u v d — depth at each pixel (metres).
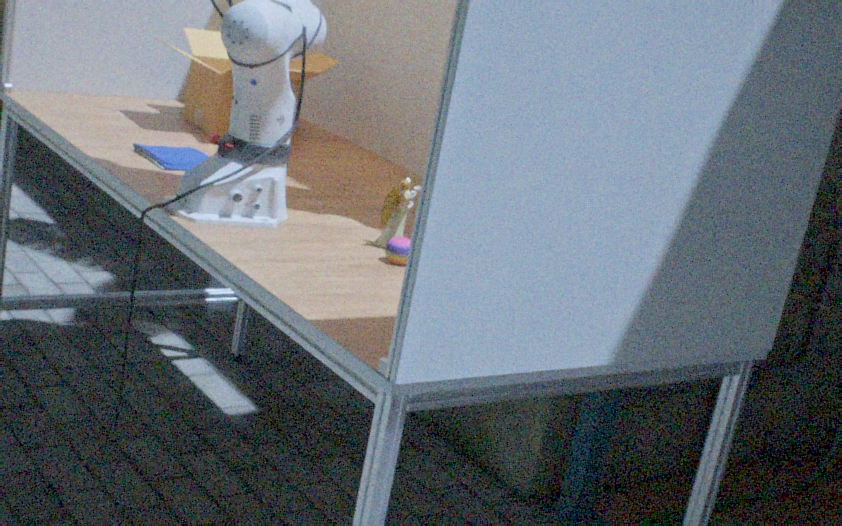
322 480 2.856
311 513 2.697
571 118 1.567
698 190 1.755
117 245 4.263
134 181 2.274
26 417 2.888
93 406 3.010
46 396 3.015
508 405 3.005
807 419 3.529
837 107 1.872
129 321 2.150
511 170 1.540
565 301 1.677
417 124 2.779
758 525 3.053
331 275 1.942
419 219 1.507
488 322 1.608
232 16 2.009
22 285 3.719
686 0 1.612
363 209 2.388
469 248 1.545
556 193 1.598
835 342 3.475
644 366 1.831
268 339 3.663
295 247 2.055
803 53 1.783
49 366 3.189
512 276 1.604
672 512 3.007
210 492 2.704
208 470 2.801
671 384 3.019
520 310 1.634
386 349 1.669
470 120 1.475
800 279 3.276
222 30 2.026
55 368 3.183
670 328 1.826
